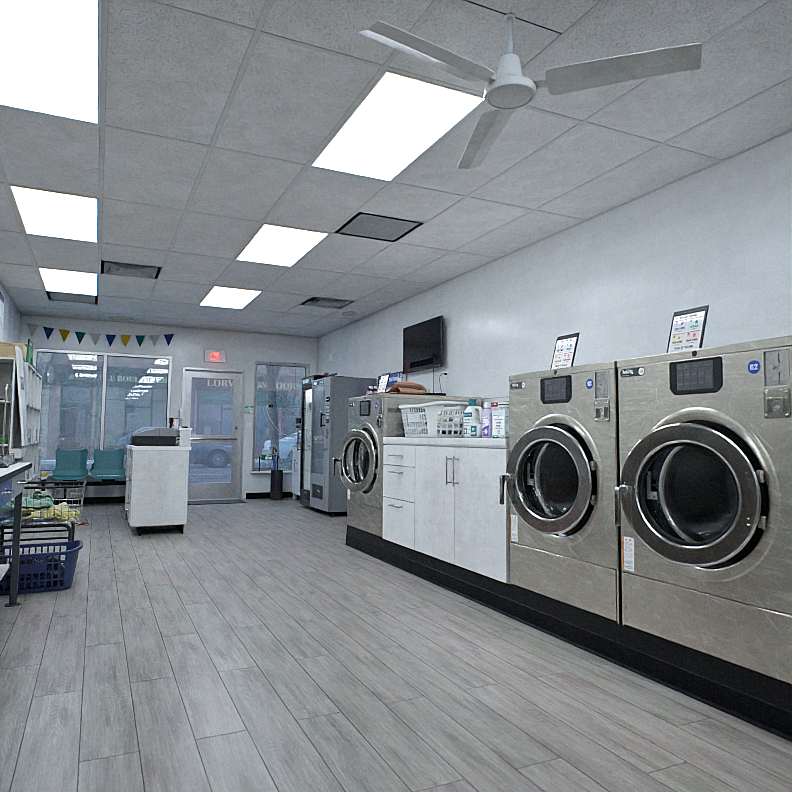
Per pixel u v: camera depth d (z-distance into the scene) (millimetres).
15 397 6317
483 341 6395
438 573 4516
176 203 4802
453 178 4290
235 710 2422
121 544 6056
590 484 3135
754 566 2364
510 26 2624
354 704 2486
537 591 3507
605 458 3078
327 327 10197
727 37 2761
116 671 2809
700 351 2615
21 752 2087
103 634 3327
